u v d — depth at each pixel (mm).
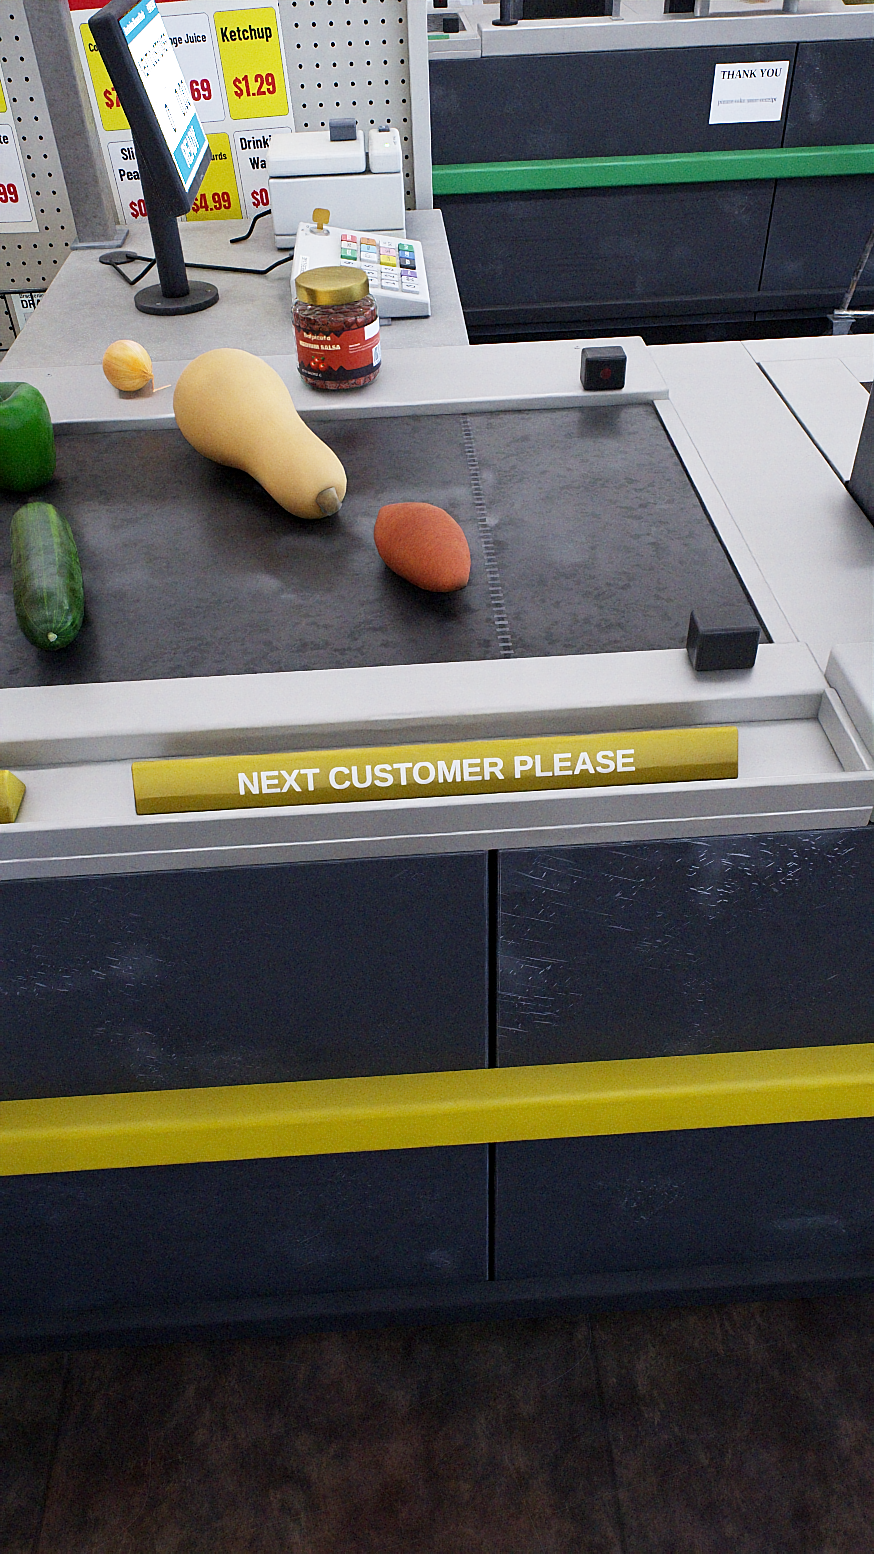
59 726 755
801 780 687
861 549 920
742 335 3512
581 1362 1254
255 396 992
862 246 3294
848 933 789
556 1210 1044
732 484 1013
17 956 754
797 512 970
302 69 1631
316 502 958
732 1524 1133
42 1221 1002
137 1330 1124
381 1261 1095
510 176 3088
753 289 3360
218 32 1594
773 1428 1198
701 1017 848
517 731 768
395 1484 1169
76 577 856
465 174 3078
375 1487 1168
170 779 712
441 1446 1195
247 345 1316
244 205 1748
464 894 738
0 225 1747
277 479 956
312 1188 990
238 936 753
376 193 1545
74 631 811
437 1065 871
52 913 727
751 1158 999
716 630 755
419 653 827
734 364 1225
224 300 1440
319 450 956
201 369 1007
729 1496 1151
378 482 1039
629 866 729
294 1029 828
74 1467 1191
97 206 1605
